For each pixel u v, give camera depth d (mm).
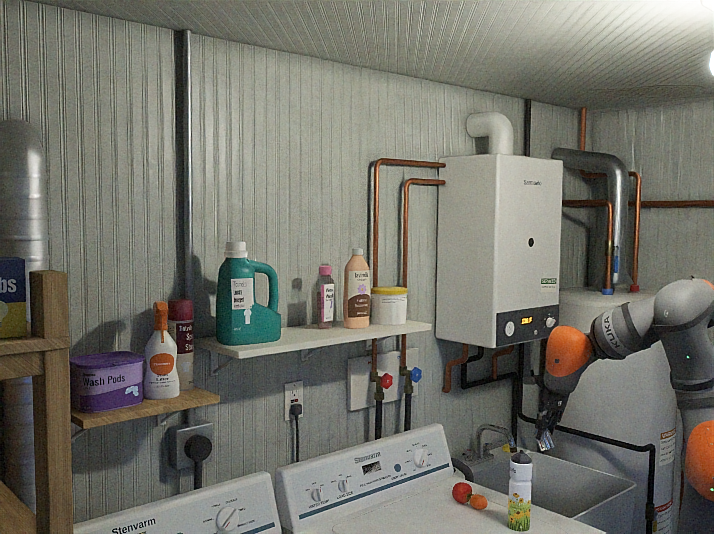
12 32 1565
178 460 1864
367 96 2285
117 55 1726
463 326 2475
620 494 2409
